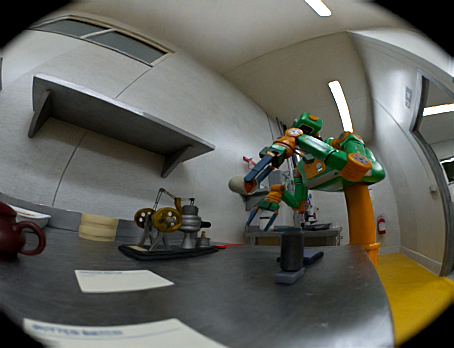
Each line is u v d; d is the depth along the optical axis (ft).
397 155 5.219
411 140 3.335
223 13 2.007
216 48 3.878
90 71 1.549
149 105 2.487
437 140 4.427
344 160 1.024
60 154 1.325
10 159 0.783
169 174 2.513
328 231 2.214
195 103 3.511
